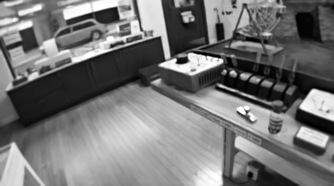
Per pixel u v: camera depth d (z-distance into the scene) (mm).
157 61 3158
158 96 2433
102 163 1485
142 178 1290
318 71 468
